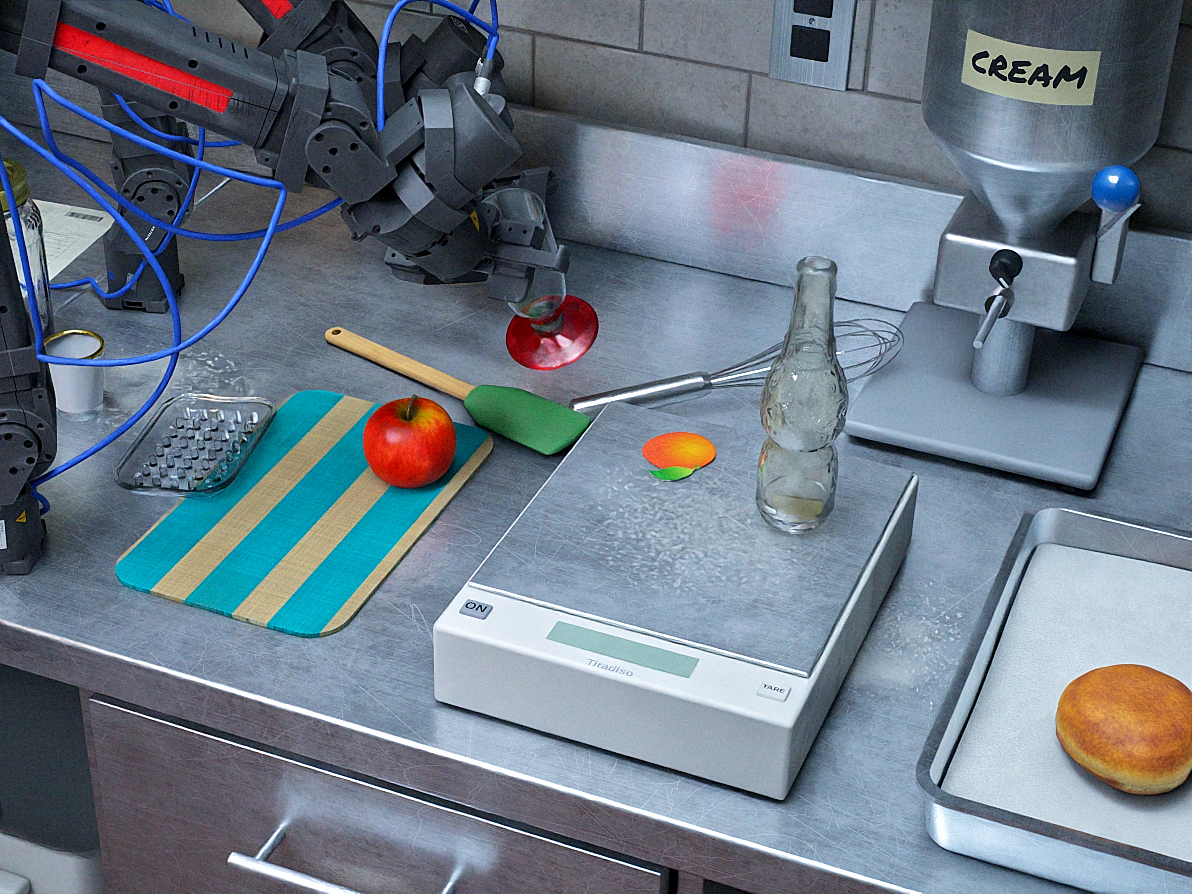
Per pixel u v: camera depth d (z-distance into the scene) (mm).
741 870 1268
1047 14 1426
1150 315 1733
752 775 1281
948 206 1753
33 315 1359
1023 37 1440
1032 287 1579
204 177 2007
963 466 1615
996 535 1538
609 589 1351
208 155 2025
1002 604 1399
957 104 1498
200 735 1399
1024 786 1279
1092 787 1282
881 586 1436
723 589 1354
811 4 1732
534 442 1606
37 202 1951
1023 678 1365
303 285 1830
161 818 1459
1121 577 1456
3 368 1378
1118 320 1746
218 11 1971
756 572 1371
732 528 1413
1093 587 1445
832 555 1390
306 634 1410
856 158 1795
